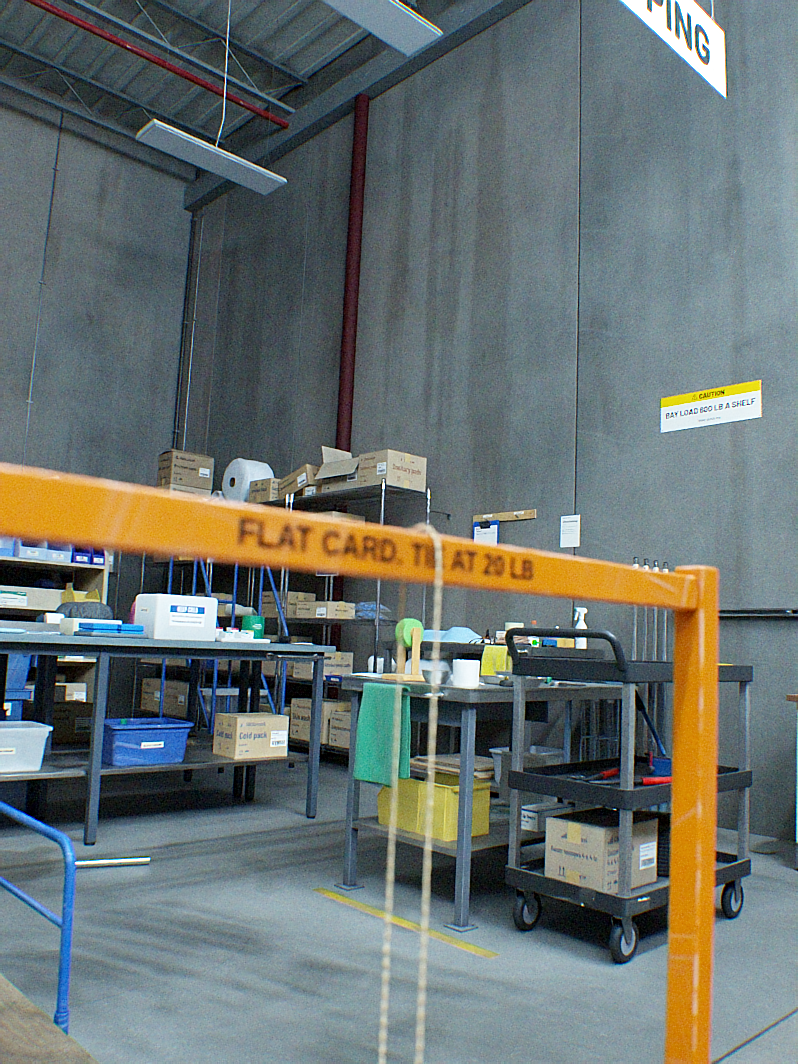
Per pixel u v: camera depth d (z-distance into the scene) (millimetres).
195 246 9507
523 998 2202
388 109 7249
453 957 2482
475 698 2798
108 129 8433
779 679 4351
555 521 5499
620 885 2460
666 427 4987
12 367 8169
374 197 7247
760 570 4489
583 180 5634
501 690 2887
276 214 8350
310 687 7126
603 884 2557
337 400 7296
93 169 8825
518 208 6031
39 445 8309
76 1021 1939
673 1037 752
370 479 5925
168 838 3766
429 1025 2022
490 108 6348
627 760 2492
